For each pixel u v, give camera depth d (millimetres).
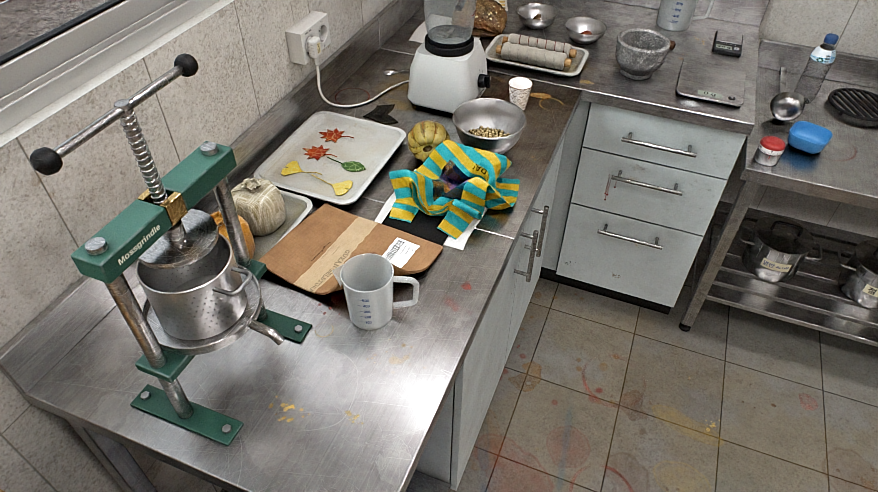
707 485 1732
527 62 1711
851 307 1994
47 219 924
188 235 795
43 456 1040
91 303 1025
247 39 1249
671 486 1729
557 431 1845
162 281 885
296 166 1370
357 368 994
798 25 1912
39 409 1005
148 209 729
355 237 1202
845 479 1751
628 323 2149
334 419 927
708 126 1580
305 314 1073
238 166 1305
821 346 2089
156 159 1101
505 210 1281
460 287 1124
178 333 842
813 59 1762
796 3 1874
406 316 1073
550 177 1700
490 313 1343
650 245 1876
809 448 1818
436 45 1458
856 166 1629
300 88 1452
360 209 1276
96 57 957
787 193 2289
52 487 1079
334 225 1227
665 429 1856
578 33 1782
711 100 1584
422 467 1582
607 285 2113
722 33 1857
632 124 1683
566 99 1604
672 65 1746
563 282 2269
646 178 1778
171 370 823
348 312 1077
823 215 2293
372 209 1277
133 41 1015
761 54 1988
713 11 1959
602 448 1808
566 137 1812
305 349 1019
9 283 893
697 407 1912
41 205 908
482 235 1225
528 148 1443
